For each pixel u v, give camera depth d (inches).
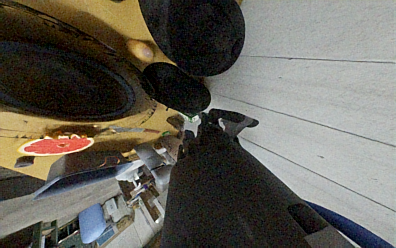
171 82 10.46
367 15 6.96
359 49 7.55
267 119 13.09
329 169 10.87
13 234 60.50
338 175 10.57
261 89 12.41
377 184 9.12
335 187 11.03
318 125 10.27
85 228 92.96
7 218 47.85
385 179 8.75
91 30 6.20
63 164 10.17
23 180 27.49
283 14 9.33
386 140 8.09
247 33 11.47
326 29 8.16
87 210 103.79
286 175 13.89
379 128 8.11
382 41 6.93
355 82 8.12
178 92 10.57
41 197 8.95
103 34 6.61
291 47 9.69
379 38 6.96
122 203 136.34
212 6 6.00
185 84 10.32
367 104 8.10
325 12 7.94
